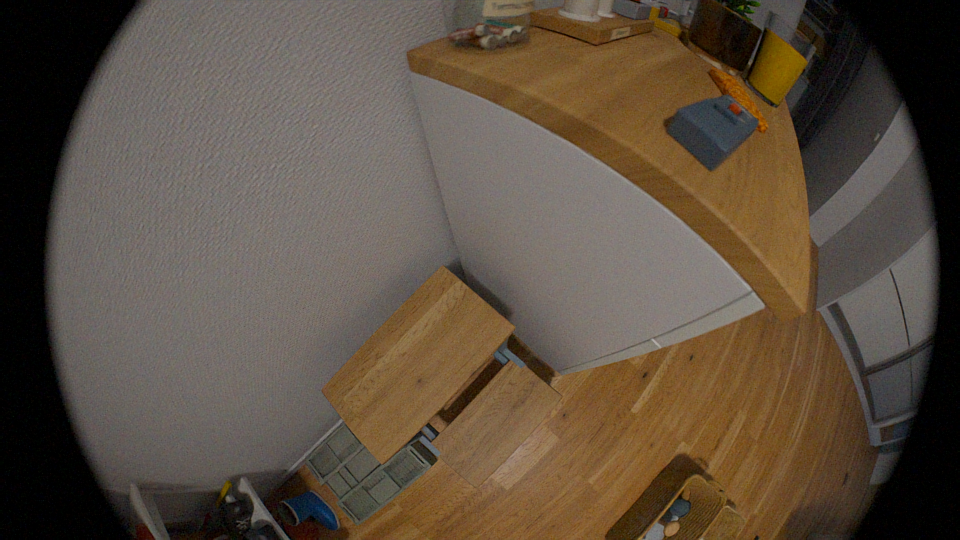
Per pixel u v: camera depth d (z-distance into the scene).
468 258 0.600
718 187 0.131
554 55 0.195
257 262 0.252
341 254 0.368
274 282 0.291
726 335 0.891
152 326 0.138
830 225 0.877
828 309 0.779
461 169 0.326
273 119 0.173
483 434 0.611
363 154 0.288
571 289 0.341
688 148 0.140
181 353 0.190
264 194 0.214
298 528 0.527
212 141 0.133
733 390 0.794
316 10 0.124
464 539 0.647
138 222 0.093
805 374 0.745
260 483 0.548
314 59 0.162
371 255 0.425
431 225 0.503
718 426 0.744
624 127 0.150
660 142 0.145
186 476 0.220
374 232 0.396
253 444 0.423
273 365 0.371
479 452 0.592
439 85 0.225
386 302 0.557
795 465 0.544
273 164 0.203
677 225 0.154
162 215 0.118
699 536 0.429
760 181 0.136
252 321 0.288
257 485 0.537
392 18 0.182
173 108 0.079
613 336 0.341
